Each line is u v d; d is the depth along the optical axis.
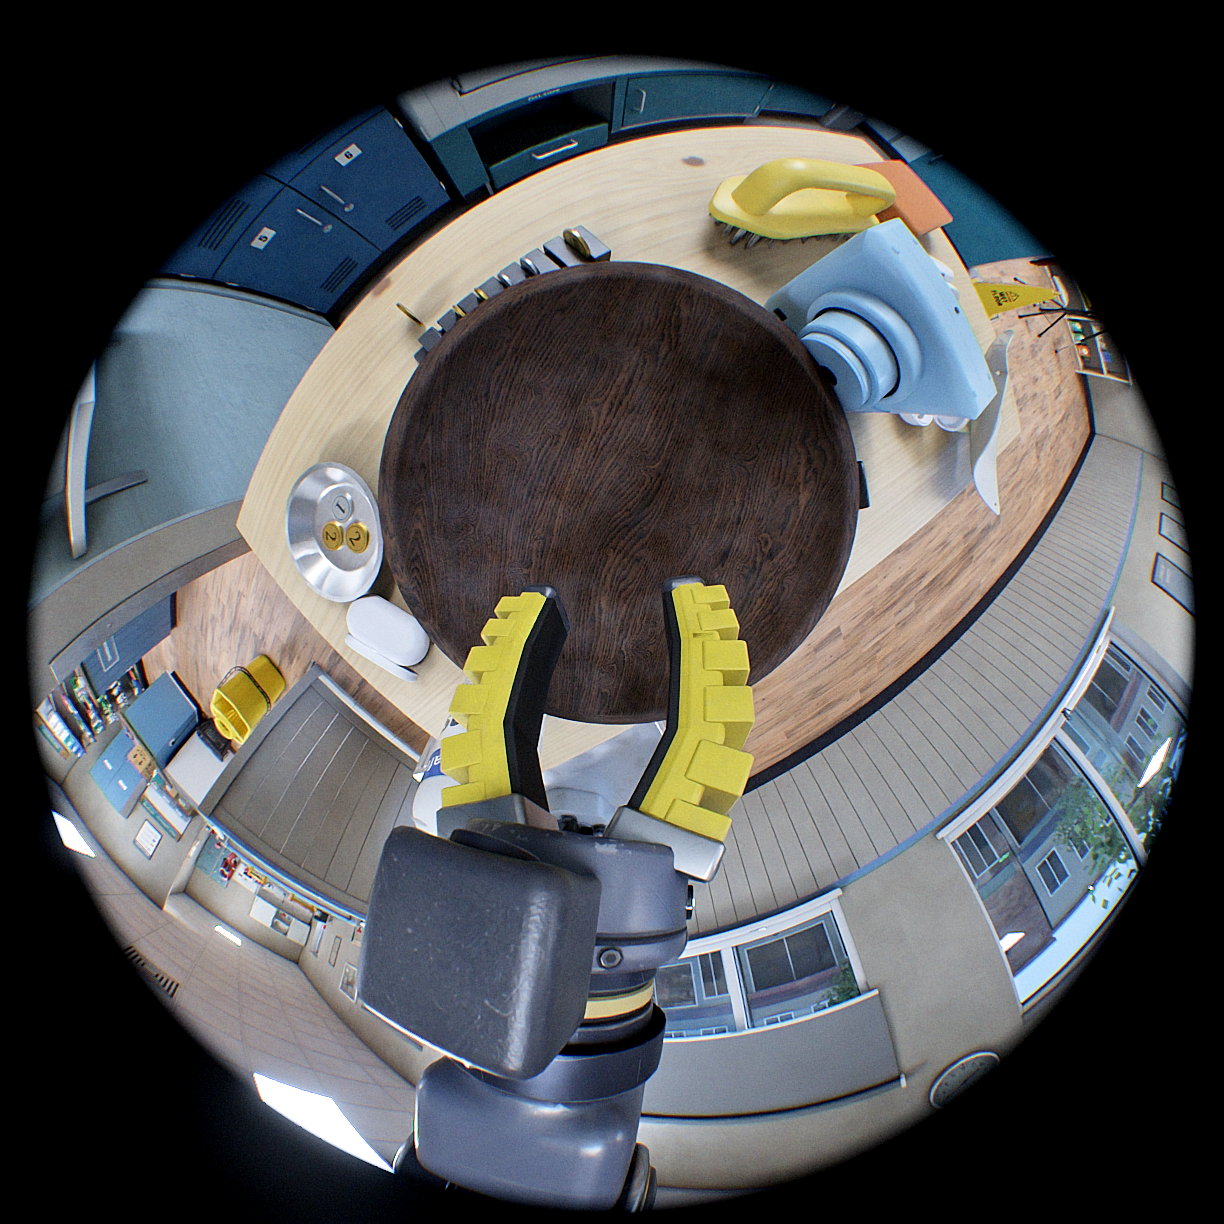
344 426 0.154
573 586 0.211
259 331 0.208
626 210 0.089
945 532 1.070
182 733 1.215
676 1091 0.420
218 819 0.467
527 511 0.186
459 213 0.388
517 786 0.065
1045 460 0.677
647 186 0.073
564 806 0.461
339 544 0.192
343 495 0.175
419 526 0.147
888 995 0.402
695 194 0.075
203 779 1.275
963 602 1.288
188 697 1.364
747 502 0.180
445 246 0.093
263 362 0.233
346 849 0.920
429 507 0.148
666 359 0.130
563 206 0.084
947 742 1.053
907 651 1.437
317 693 1.235
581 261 0.106
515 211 0.083
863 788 1.283
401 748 1.603
